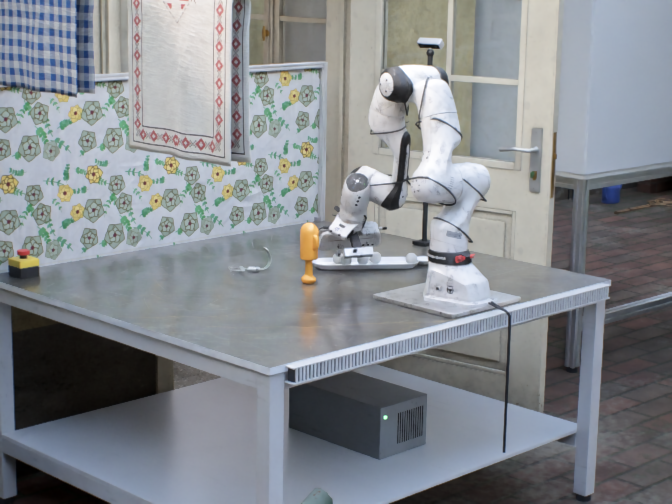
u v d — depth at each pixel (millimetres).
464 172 4016
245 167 5004
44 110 4375
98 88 4505
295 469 4127
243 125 2989
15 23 3478
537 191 5005
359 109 5403
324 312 3955
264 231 5084
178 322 3821
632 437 5167
